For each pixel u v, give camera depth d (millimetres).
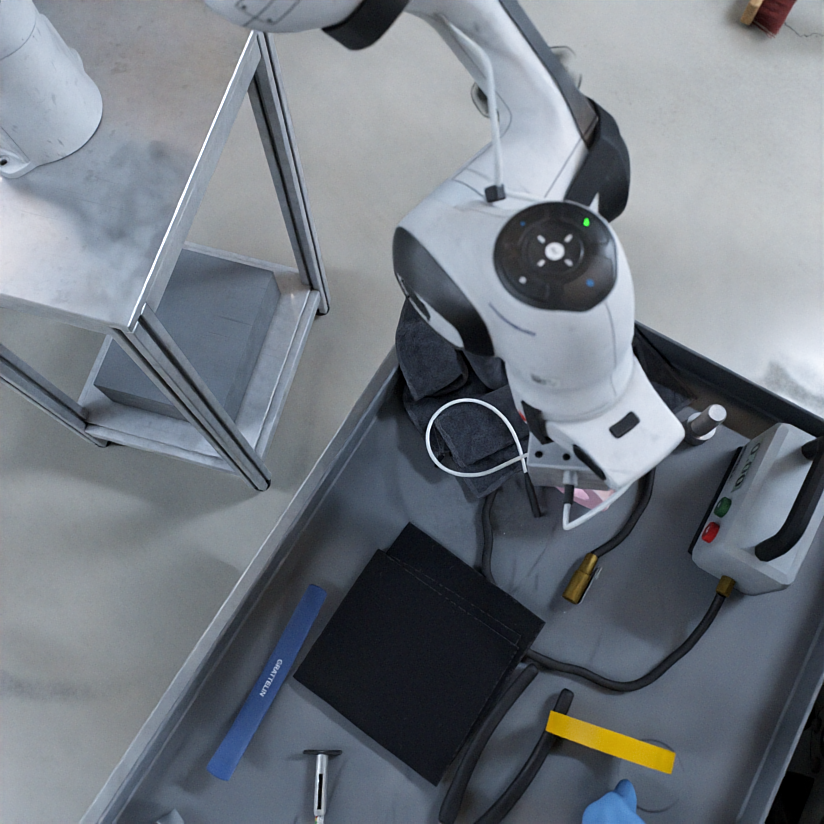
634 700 751
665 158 1947
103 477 1698
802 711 718
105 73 960
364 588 777
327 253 1865
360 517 805
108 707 1555
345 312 1818
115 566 1639
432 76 2023
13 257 882
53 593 1622
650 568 789
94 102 929
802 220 1893
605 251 436
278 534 811
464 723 740
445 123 1978
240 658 763
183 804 723
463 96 2004
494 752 737
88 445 1720
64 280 874
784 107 1994
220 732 742
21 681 1570
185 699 729
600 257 434
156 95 950
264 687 749
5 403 1750
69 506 1678
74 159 922
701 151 1953
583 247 443
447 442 799
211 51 970
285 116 1183
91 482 1694
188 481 1695
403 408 841
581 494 789
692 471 820
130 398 1522
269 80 1079
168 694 763
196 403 1123
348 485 815
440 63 2035
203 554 1647
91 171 917
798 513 663
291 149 1260
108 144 928
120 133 933
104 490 1689
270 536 810
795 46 2052
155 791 727
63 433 1728
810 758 1272
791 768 1301
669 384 845
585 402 523
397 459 824
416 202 1908
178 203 904
